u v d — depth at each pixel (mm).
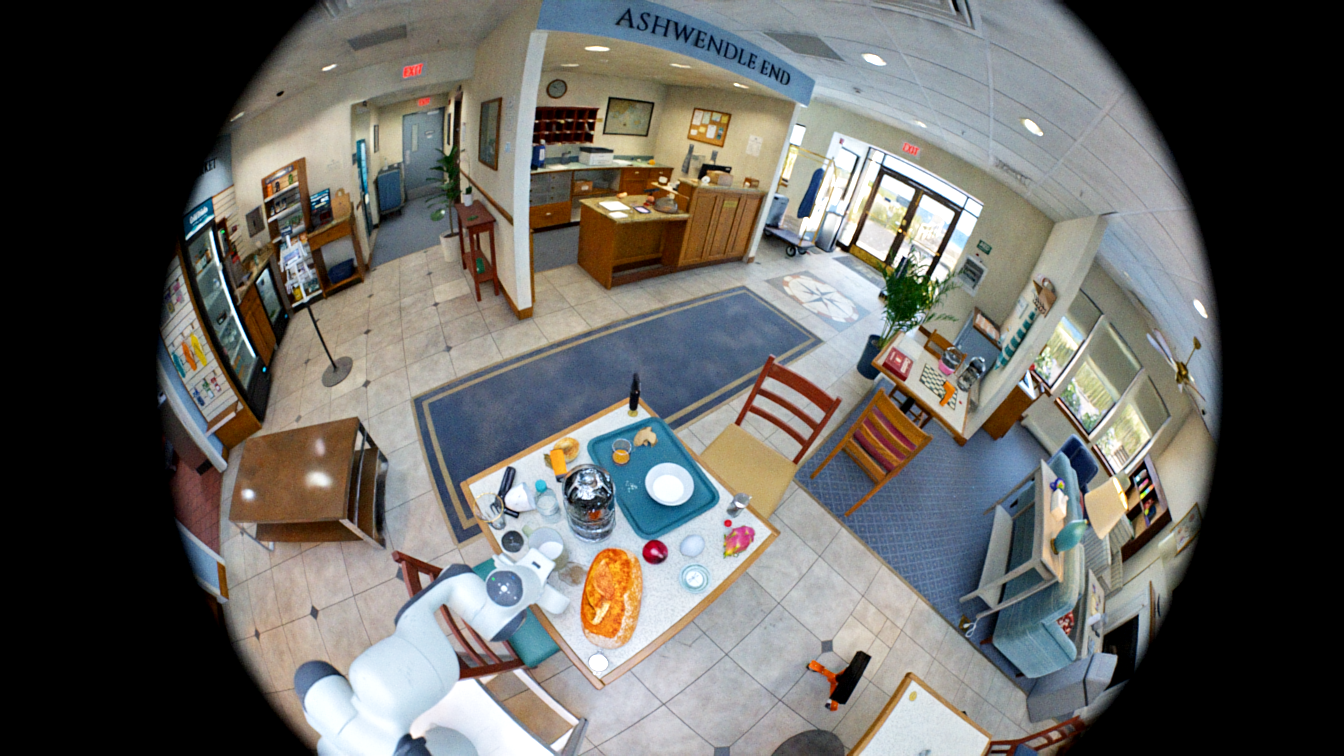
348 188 1998
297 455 859
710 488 1087
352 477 1173
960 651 1177
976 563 1706
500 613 422
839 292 4582
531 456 1041
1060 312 1544
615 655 657
